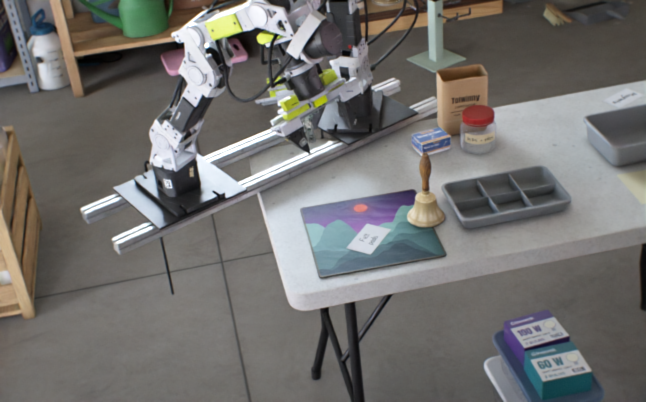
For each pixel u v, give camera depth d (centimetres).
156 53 483.2
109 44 440.3
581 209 206.5
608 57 436.0
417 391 267.8
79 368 288.0
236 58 464.2
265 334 293.7
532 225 203.0
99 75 466.1
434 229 204.2
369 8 477.6
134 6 436.5
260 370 280.3
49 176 387.0
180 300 311.5
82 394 278.4
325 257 198.9
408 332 288.9
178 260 330.4
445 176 222.4
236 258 328.5
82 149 403.9
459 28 478.1
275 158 236.1
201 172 226.1
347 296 192.4
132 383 280.4
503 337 250.6
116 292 318.0
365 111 240.0
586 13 479.0
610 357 273.1
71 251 340.6
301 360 282.4
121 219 355.5
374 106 245.0
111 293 317.8
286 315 300.5
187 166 214.2
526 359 236.4
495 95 414.2
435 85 427.2
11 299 304.7
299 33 173.9
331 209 214.1
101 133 414.8
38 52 445.5
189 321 302.1
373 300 303.1
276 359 283.7
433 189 218.1
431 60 448.1
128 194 220.4
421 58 451.0
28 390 281.9
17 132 422.0
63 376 285.6
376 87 257.9
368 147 236.8
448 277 195.4
